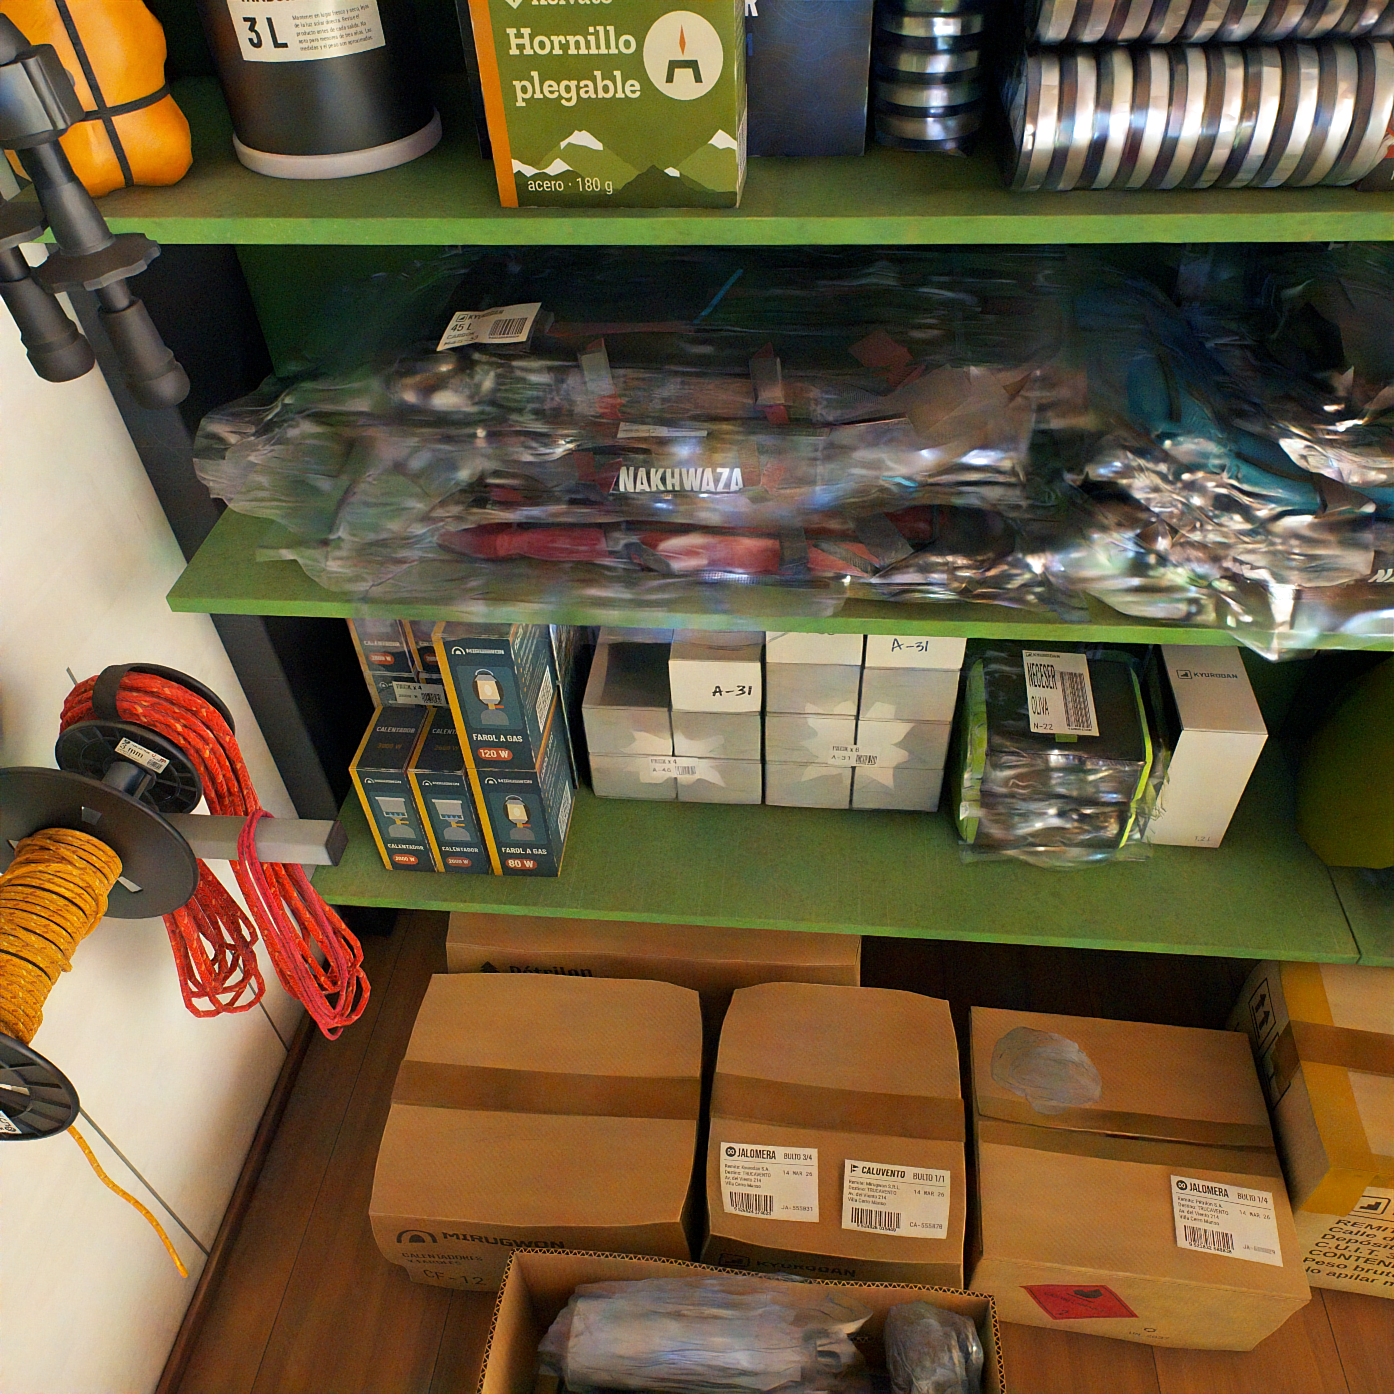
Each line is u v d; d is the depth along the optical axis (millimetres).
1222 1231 1113
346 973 990
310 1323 1259
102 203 794
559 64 696
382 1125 1420
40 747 972
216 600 1010
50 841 739
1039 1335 1221
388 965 1589
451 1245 1188
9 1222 960
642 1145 1186
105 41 739
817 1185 1143
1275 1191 1138
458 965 1420
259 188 804
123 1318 1130
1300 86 666
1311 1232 1167
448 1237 1180
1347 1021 1183
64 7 719
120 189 813
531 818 1251
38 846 743
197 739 822
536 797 1225
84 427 1014
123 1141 1116
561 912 1296
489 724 1150
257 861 821
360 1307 1269
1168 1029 1272
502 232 754
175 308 1044
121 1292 1125
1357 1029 1176
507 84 707
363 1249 1313
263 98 782
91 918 750
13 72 356
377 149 811
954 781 1368
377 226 760
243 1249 1319
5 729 929
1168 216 707
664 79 694
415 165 826
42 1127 697
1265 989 1261
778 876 1311
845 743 1301
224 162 846
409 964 1588
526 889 1312
